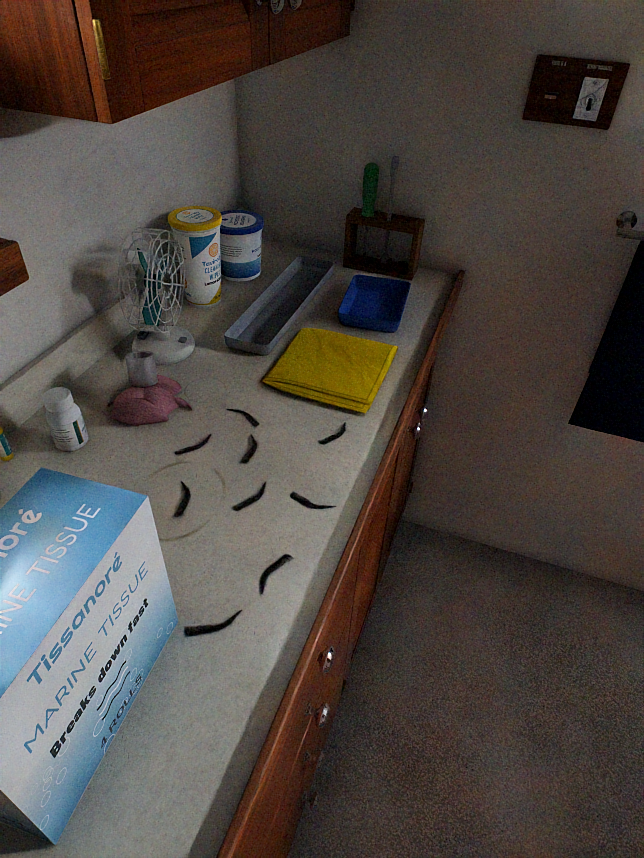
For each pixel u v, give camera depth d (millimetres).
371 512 751
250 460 807
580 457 1463
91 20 488
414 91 1085
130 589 493
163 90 599
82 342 924
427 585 1657
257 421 871
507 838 1199
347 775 1277
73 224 860
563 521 1613
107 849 464
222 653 592
